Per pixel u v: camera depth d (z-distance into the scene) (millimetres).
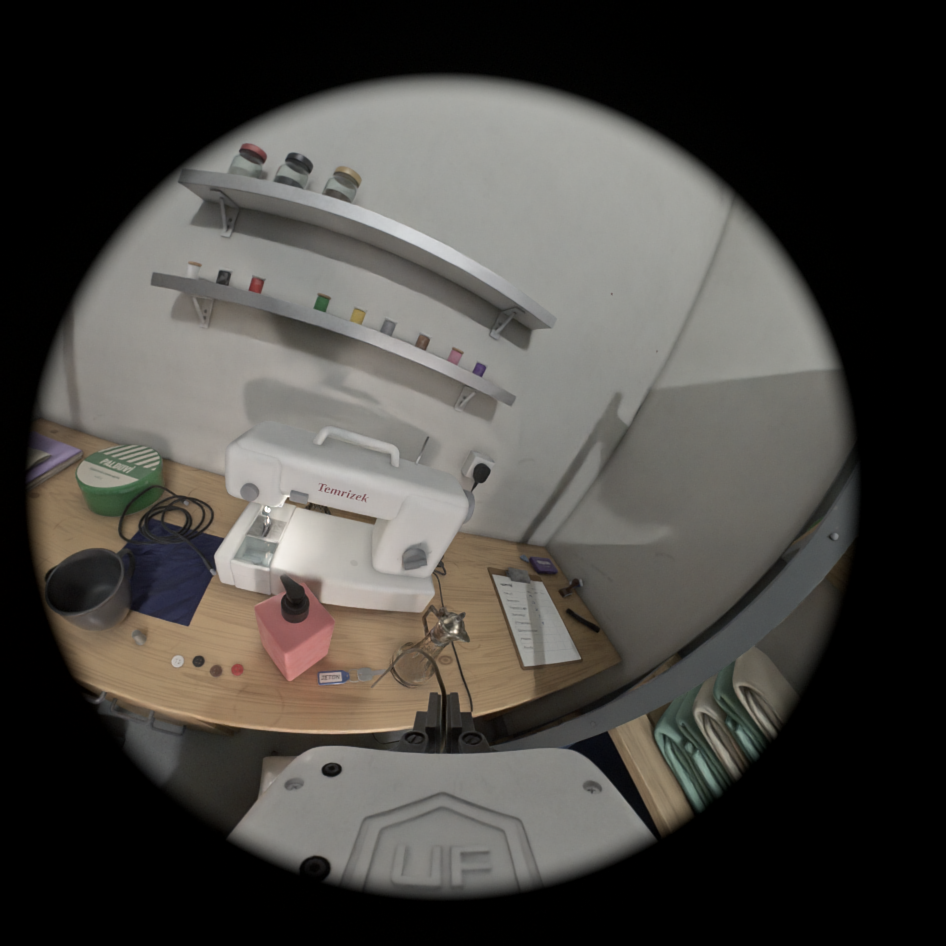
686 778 132
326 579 359
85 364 244
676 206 322
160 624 209
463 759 51
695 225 352
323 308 360
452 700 107
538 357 553
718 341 451
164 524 322
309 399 493
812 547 99
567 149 253
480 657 430
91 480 218
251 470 265
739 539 371
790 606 105
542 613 608
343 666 316
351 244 340
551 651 496
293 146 188
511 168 286
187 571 295
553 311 492
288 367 443
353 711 263
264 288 342
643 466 671
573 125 211
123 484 263
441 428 607
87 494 212
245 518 370
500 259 408
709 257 414
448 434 620
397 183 284
